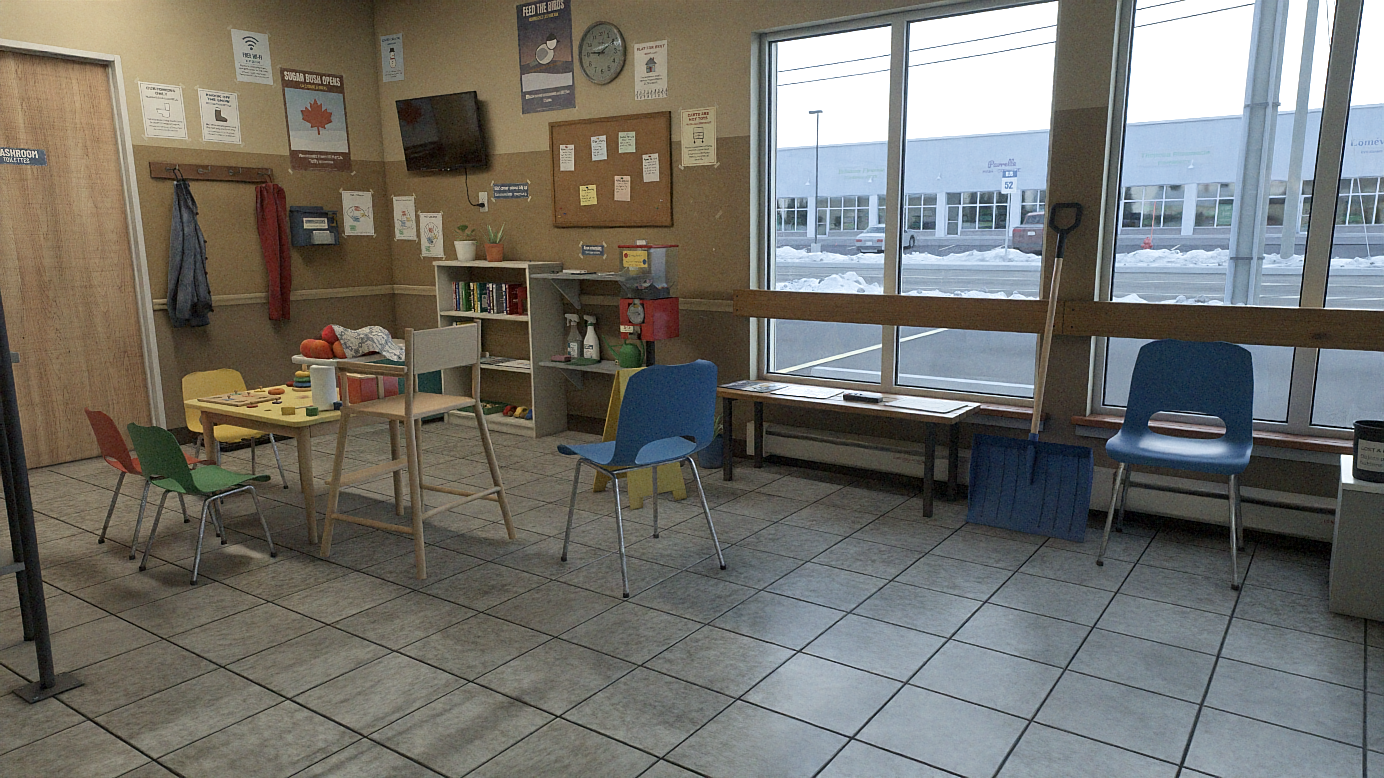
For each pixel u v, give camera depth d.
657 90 4.797
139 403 5.139
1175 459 3.112
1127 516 3.772
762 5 4.379
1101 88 3.597
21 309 4.661
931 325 4.076
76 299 4.848
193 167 5.163
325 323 5.915
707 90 4.624
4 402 2.349
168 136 5.059
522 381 5.699
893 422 4.308
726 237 4.688
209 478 3.421
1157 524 3.710
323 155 5.798
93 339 4.928
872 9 4.073
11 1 4.460
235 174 5.352
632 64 4.866
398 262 6.233
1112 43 3.553
